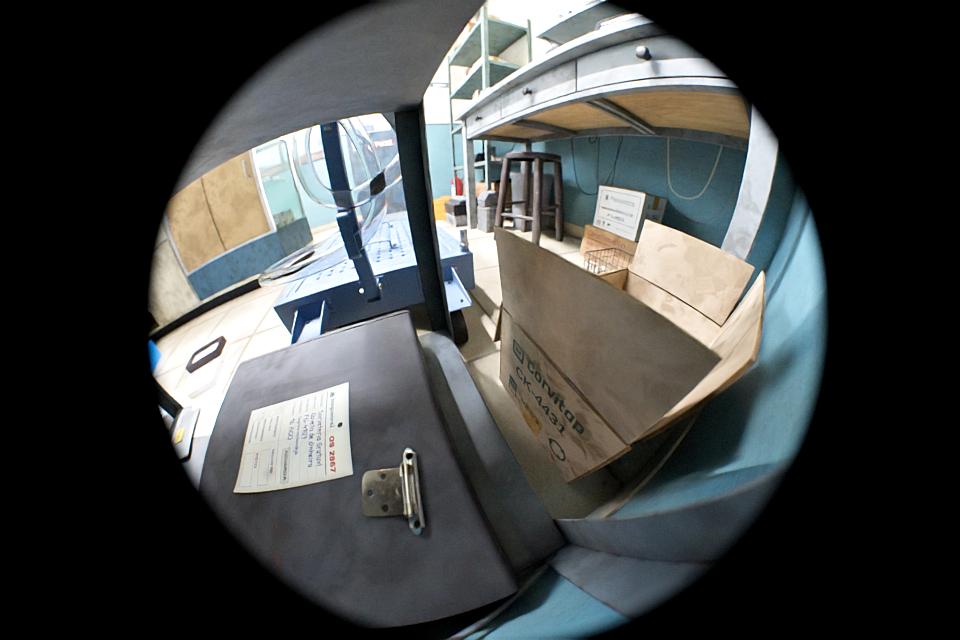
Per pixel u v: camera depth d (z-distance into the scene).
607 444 0.160
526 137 1.121
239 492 0.078
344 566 0.066
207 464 0.079
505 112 0.662
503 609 0.060
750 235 0.189
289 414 0.158
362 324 0.284
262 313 0.658
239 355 0.449
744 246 0.206
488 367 0.452
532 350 0.249
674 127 0.421
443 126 2.054
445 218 1.766
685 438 0.207
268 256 0.812
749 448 0.062
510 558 0.126
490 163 1.316
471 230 1.415
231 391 0.163
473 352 0.489
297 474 0.113
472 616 0.066
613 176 0.850
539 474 0.271
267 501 0.084
